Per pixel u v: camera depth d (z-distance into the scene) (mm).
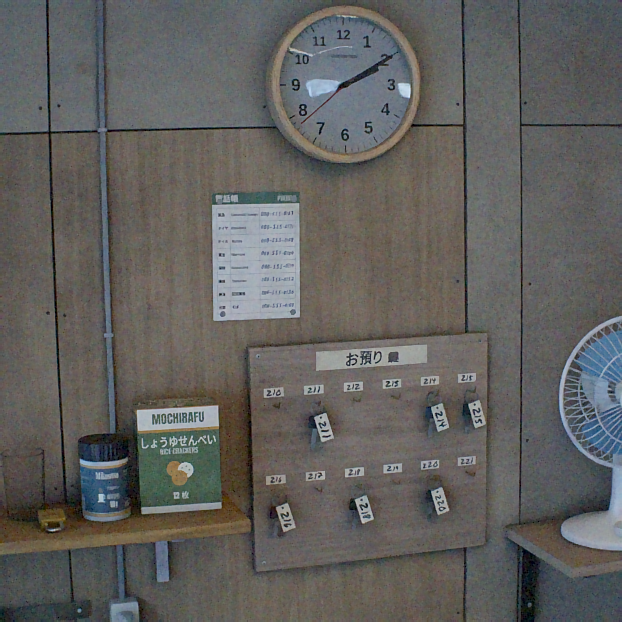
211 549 2186
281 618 2238
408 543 2274
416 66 2148
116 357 2103
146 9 2052
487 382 2299
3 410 2056
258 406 2165
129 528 1950
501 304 2290
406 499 2263
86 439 2001
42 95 2020
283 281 2168
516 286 2294
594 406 2225
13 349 2051
